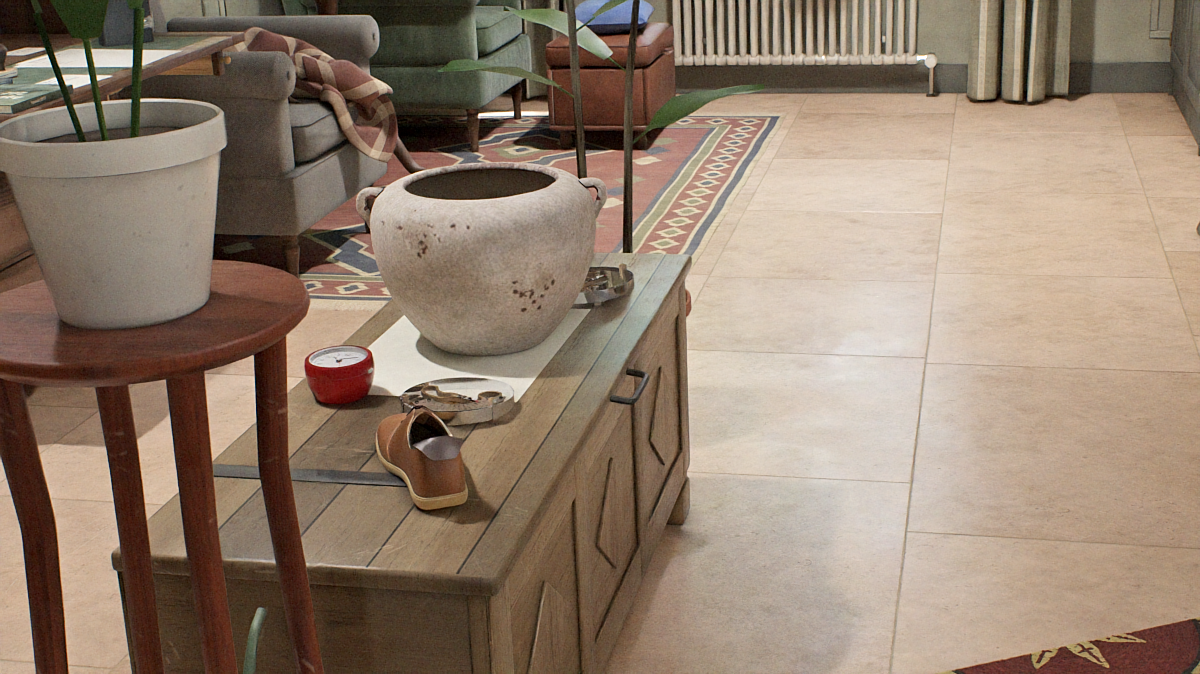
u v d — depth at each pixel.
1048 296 4.272
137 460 1.650
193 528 1.452
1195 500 3.089
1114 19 6.651
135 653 1.726
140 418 3.721
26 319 1.480
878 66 6.896
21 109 3.147
